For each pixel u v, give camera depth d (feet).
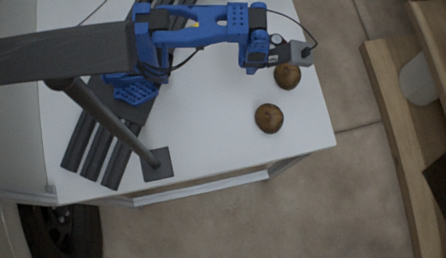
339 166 5.405
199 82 2.562
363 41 5.877
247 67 1.988
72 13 2.679
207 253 5.102
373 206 5.273
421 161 5.163
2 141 1.851
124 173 2.415
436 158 5.176
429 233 4.913
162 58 2.110
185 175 2.420
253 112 2.520
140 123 2.369
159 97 2.534
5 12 2.092
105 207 5.217
